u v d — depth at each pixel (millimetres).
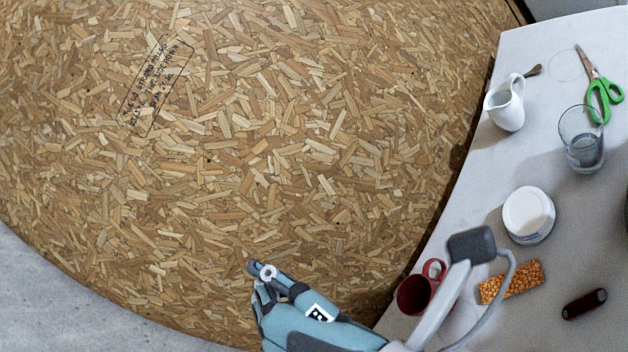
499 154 433
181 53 375
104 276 358
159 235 397
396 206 561
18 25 206
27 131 267
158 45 357
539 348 183
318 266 513
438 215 617
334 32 463
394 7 502
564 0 488
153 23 346
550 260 246
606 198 190
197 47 383
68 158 316
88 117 326
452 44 574
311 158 479
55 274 293
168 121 384
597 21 232
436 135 580
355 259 542
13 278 183
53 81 282
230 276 452
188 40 375
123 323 337
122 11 317
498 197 395
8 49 205
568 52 314
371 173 527
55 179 306
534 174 339
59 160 308
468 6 590
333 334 92
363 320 582
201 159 412
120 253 370
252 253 462
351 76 486
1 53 195
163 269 404
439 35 555
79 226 334
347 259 535
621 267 128
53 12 248
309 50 451
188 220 414
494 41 645
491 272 335
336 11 458
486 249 71
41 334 158
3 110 226
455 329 330
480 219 412
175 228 407
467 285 364
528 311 236
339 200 509
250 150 439
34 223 285
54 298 245
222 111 414
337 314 106
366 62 493
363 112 504
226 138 423
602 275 153
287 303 116
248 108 429
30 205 280
